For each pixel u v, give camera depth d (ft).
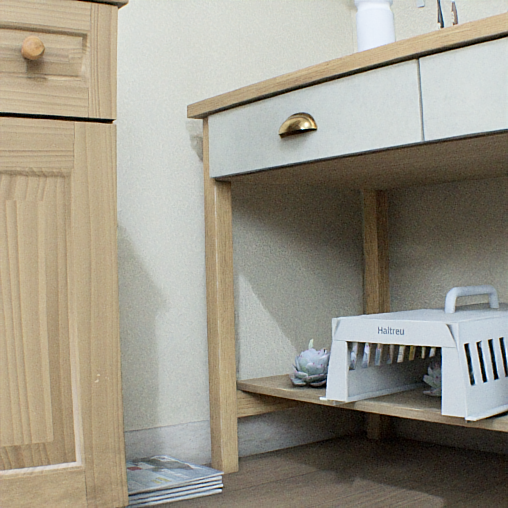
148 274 5.627
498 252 5.724
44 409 3.526
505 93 3.500
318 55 6.670
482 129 3.620
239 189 6.127
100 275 3.726
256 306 6.192
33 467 3.495
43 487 3.494
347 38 6.891
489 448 5.698
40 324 3.535
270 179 5.504
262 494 4.939
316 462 5.748
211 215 5.532
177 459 5.391
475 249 5.901
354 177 5.472
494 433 5.666
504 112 3.511
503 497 4.500
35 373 3.509
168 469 5.108
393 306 6.599
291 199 6.435
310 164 4.714
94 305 3.701
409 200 6.445
